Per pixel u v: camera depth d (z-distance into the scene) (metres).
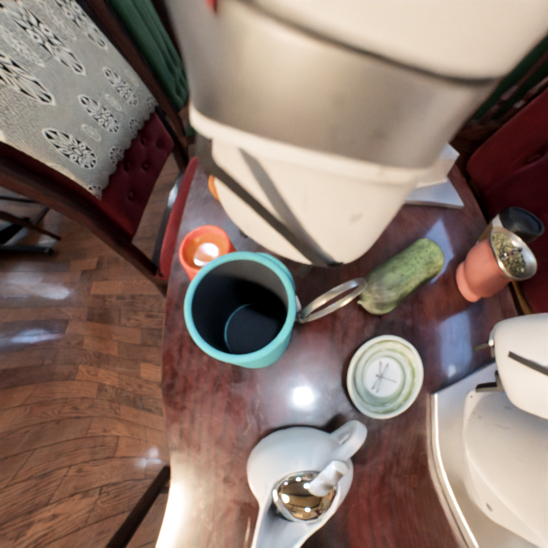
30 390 0.745
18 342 0.816
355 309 0.294
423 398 0.252
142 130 0.440
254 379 0.259
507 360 0.125
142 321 0.902
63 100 0.296
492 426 0.188
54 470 0.657
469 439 0.204
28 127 0.262
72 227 1.086
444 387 0.256
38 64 0.293
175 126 0.782
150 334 0.885
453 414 0.227
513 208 0.247
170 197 0.721
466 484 0.197
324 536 0.185
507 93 0.554
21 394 0.741
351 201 0.059
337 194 0.057
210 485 0.200
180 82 0.741
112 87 0.359
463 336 0.282
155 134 0.500
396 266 0.263
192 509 0.189
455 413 0.227
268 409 0.247
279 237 0.079
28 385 0.752
